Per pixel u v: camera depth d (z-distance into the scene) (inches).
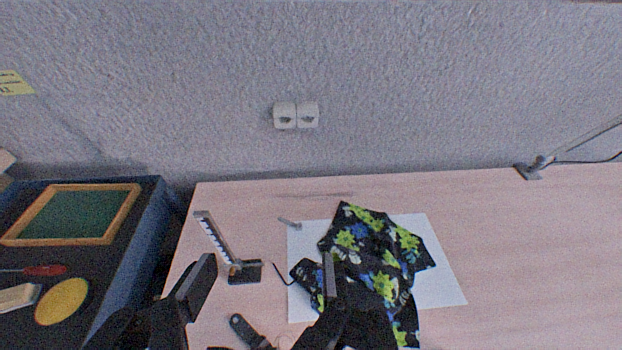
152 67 22.07
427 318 21.51
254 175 34.87
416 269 24.23
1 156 26.67
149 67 22.04
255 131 28.83
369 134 30.96
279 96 25.60
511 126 32.29
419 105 28.23
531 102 29.46
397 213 29.17
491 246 26.58
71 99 23.59
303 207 29.29
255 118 27.43
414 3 20.17
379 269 22.21
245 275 22.72
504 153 36.53
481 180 33.44
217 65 22.51
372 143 32.24
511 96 28.49
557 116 31.68
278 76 23.91
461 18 21.40
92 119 25.49
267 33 20.86
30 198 26.15
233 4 19.02
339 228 27.15
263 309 21.56
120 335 4.13
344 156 33.64
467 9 20.88
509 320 21.60
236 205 29.14
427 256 25.23
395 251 25.33
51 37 19.45
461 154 35.74
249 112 26.75
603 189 33.08
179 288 5.10
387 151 33.71
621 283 24.19
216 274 6.45
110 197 26.40
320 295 20.50
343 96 26.35
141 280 24.74
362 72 24.43
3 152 26.88
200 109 25.86
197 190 30.49
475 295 22.99
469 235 27.44
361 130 30.31
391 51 23.08
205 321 20.75
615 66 26.64
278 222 27.74
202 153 30.68
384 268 22.18
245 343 19.79
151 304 39.96
